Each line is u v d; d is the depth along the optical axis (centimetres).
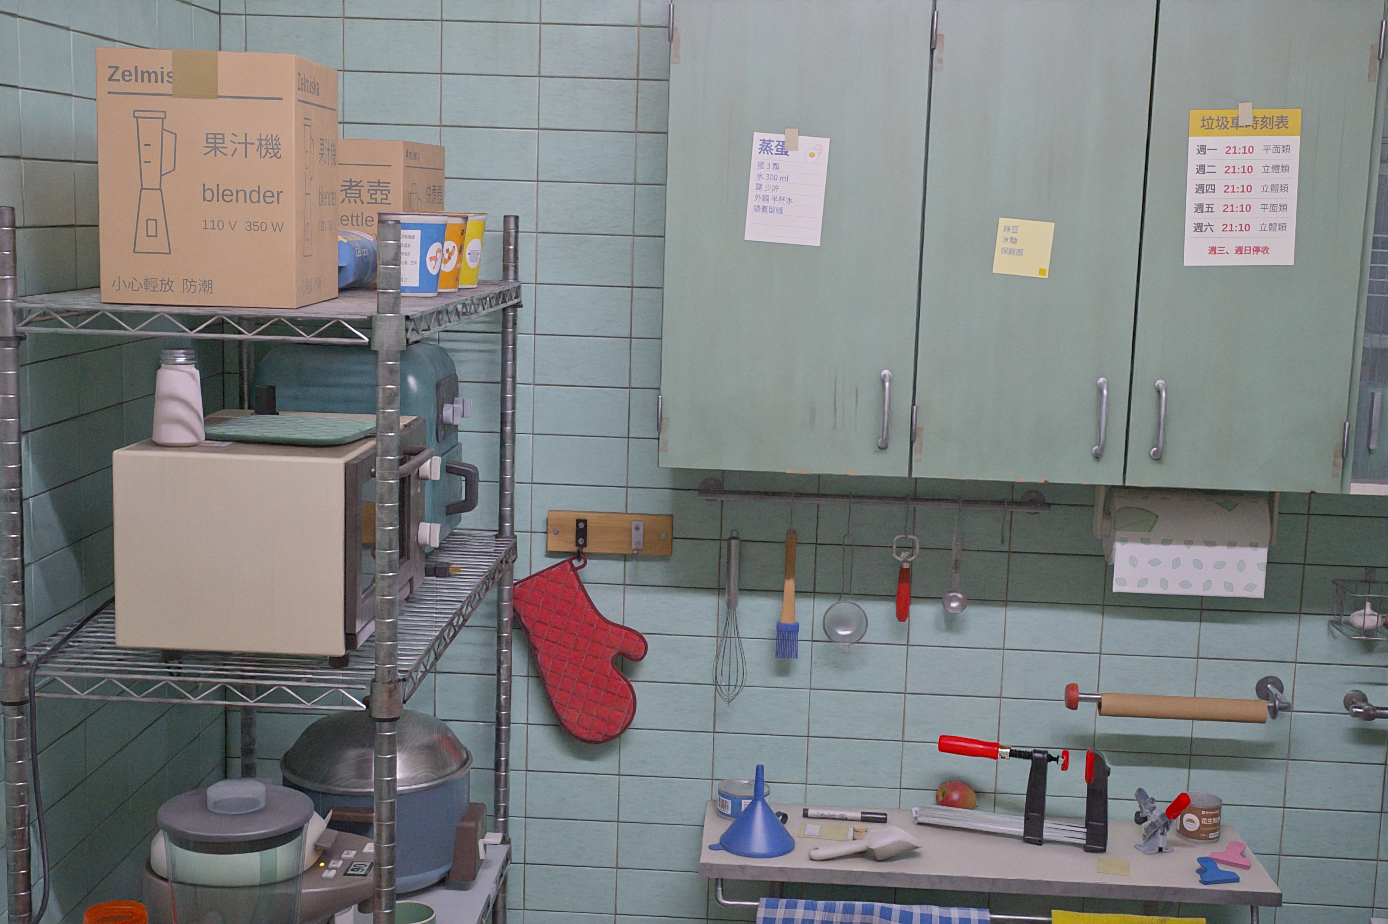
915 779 288.0
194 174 189.4
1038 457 249.2
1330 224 242.4
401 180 245.8
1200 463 248.1
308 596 194.6
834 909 263.0
